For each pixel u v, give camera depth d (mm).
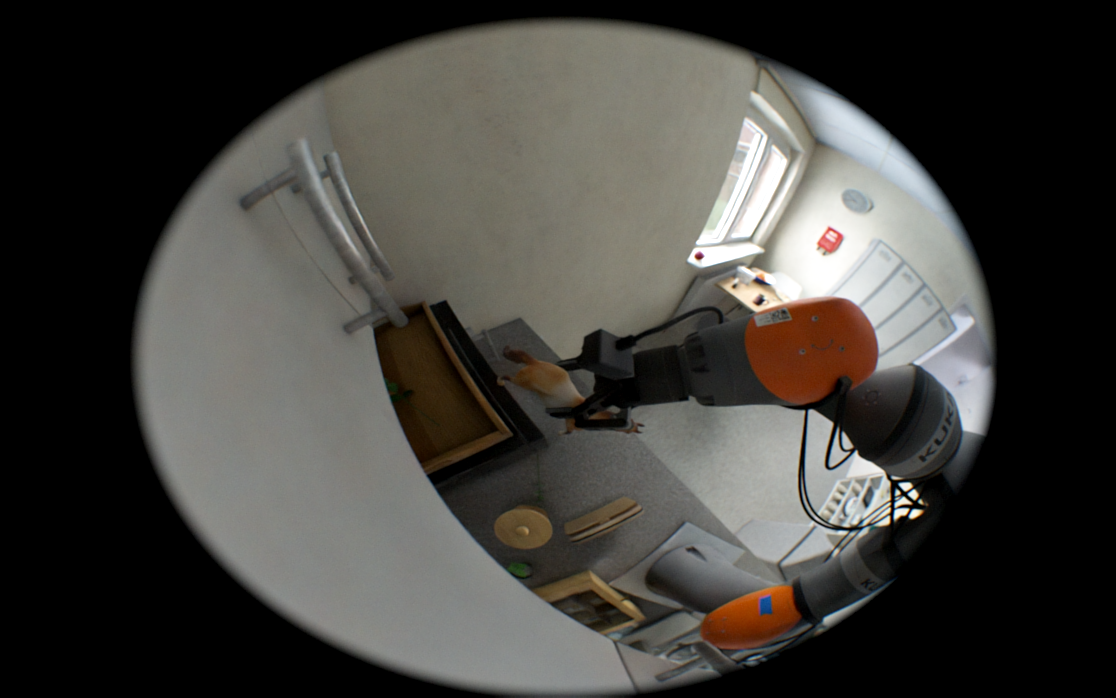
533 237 585
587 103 211
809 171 634
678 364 205
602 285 985
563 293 897
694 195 678
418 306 481
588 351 200
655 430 1491
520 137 277
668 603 253
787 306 148
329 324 102
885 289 609
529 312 891
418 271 487
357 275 97
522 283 734
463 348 456
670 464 1340
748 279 1364
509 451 340
